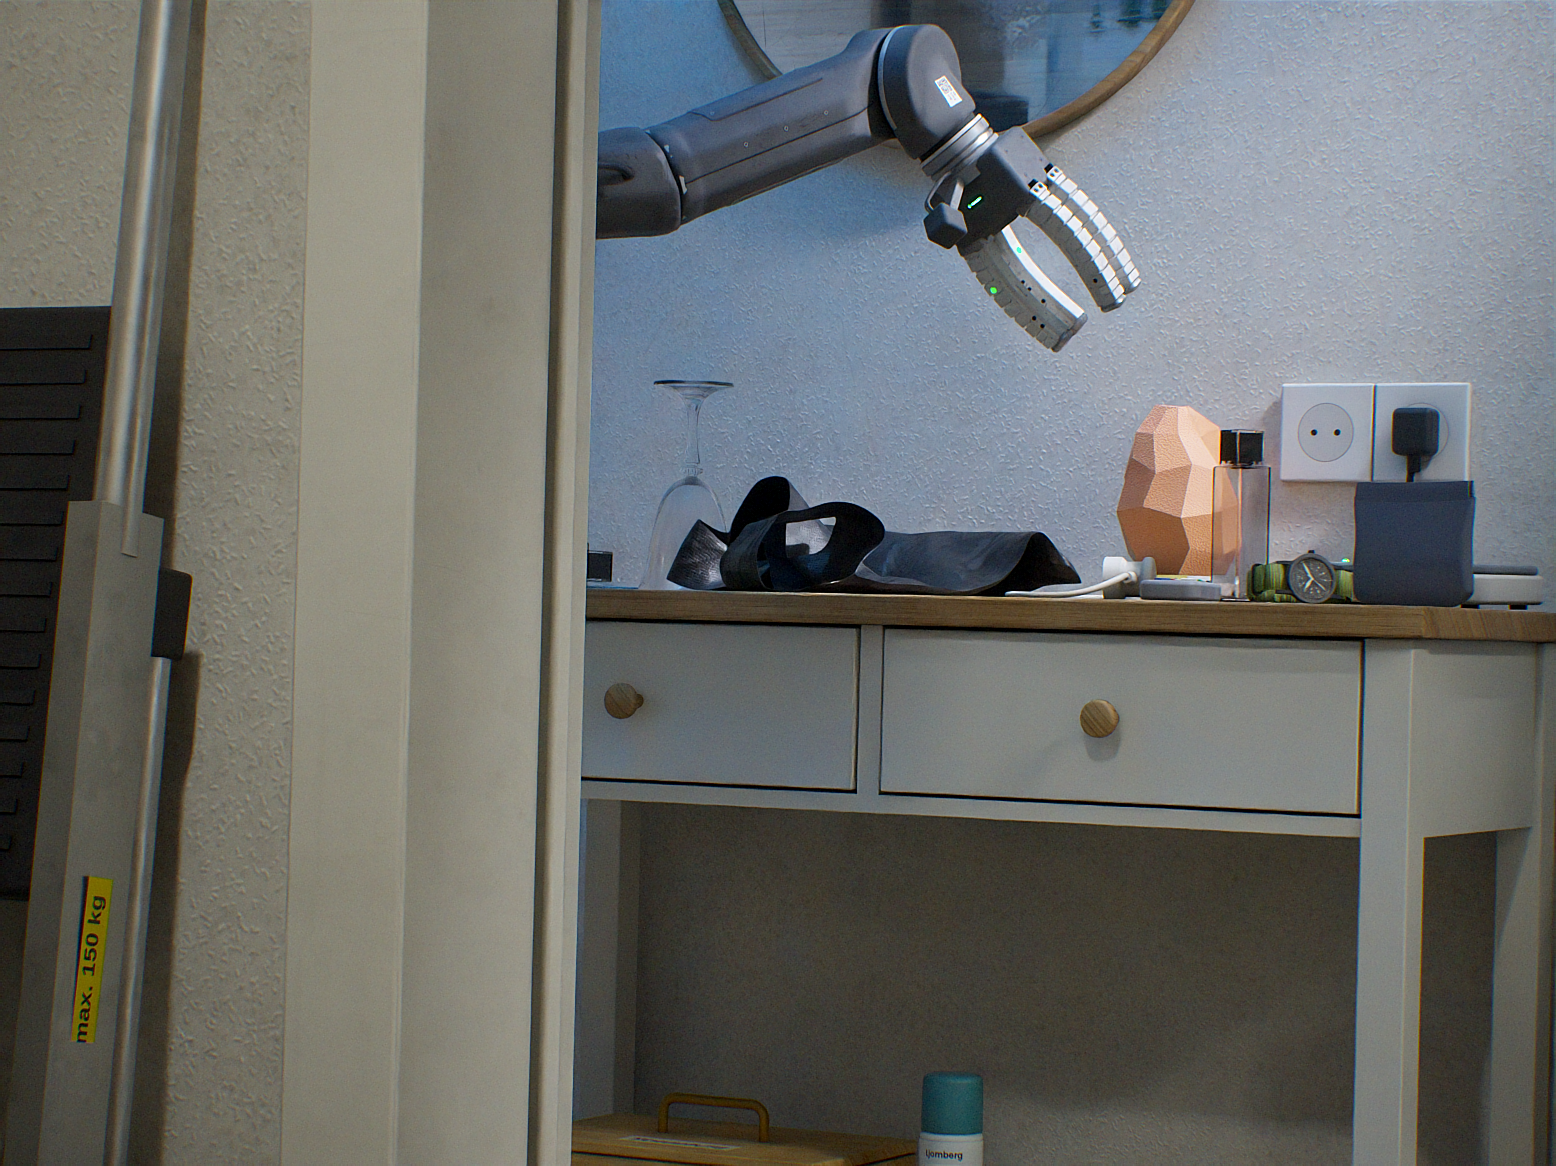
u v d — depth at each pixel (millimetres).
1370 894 2971
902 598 3144
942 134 3126
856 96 3096
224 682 1783
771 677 3220
